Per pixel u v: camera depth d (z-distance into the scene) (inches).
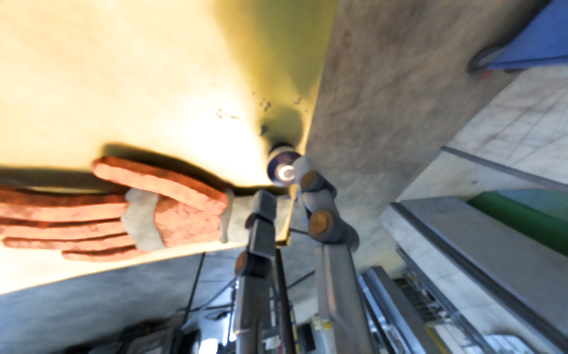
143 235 5.97
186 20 3.46
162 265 79.07
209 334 216.32
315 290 188.75
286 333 15.50
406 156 61.06
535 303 51.71
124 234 6.14
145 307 107.83
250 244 3.36
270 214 4.07
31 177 5.07
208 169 5.89
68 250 6.47
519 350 50.38
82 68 3.72
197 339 161.16
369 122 47.57
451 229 69.58
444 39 37.82
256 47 3.89
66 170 5.07
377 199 78.41
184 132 4.86
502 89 49.81
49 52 3.56
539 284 56.10
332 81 37.91
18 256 6.98
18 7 3.24
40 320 85.18
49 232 5.05
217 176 6.19
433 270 66.76
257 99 4.62
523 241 68.48
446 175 74.79
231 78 4.18
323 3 3.68
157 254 8.95
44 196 4.62
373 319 24.64
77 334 106.99
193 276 94.97
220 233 7.18
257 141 5.51
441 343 204.80
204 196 5.58
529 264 60.99
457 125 55.53
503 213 85.97
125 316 108.91
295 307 233.81
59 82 3.83
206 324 178.60
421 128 53.25
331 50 34.03
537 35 33.09
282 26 3.76
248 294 2.63
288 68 4.28
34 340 96.83
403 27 34.54
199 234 6.86
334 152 52.63
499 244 66.09
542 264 61.64
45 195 4.65
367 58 36.47
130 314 108.93
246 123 5.01
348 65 36.49
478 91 48.51
